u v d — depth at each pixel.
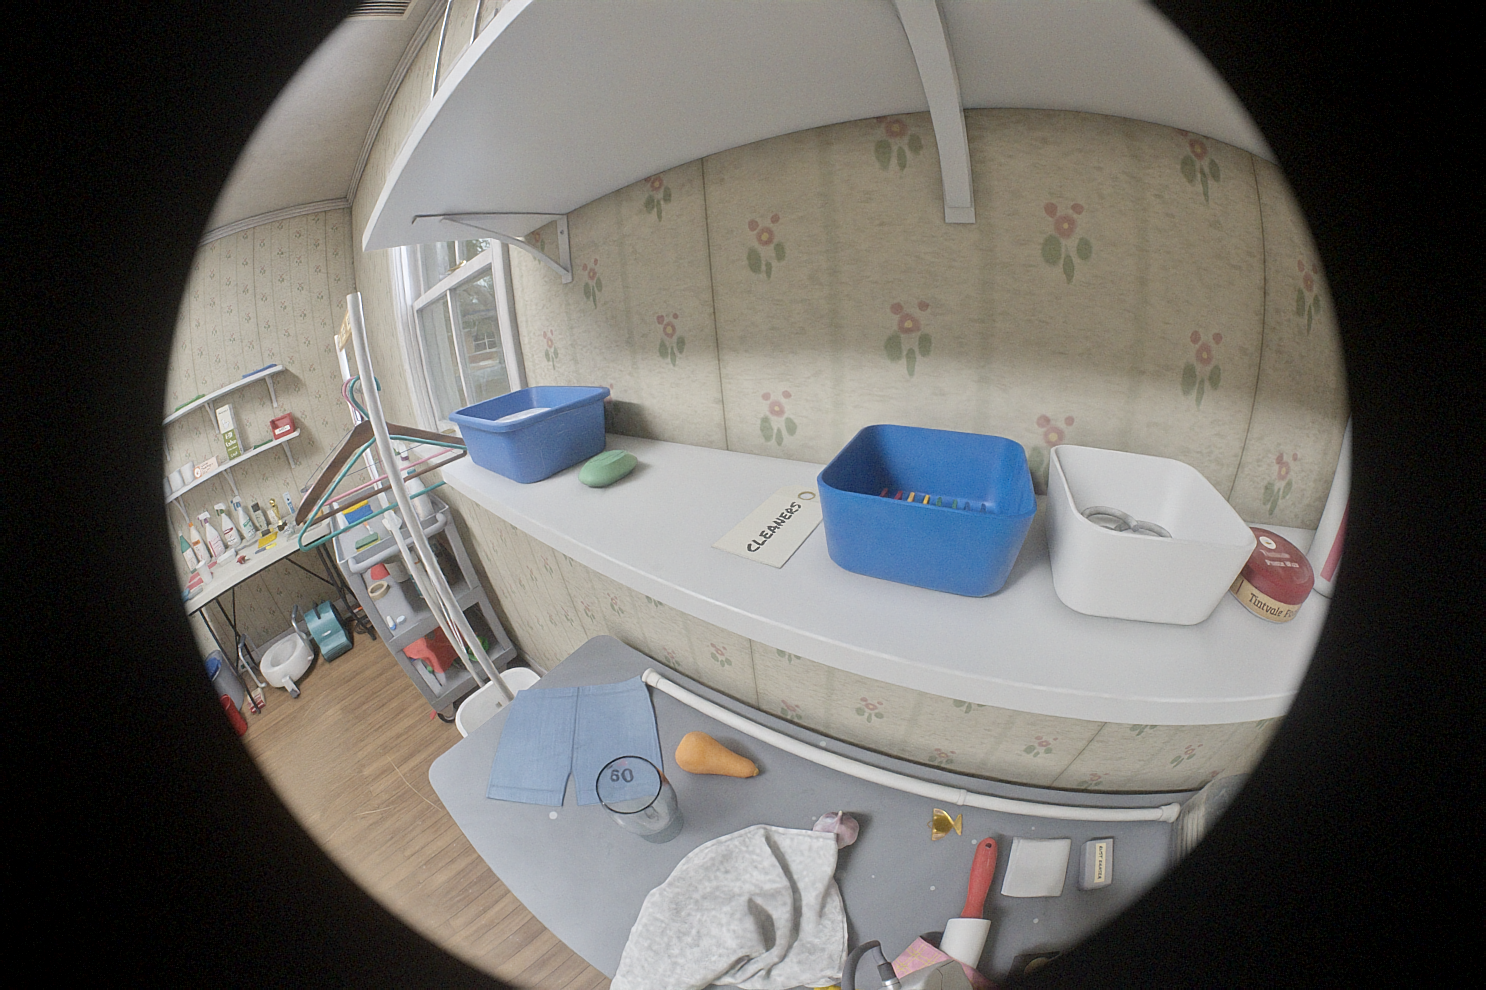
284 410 1.275
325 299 1.406
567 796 0.416
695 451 0.455
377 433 0.427
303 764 0.595
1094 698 0.120
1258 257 0.123
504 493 0.377
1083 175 0.193
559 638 1.061
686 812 0.412
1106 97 0.137
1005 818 0.330
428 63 0.560
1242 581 0.121
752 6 0.120
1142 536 0.132
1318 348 0.098
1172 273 0.180
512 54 0.119
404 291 0.998
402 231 0.313
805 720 0.574
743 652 0.580
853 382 0.353
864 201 0.289
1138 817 0.222
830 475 0.244
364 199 1.139
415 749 0.942
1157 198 0.165
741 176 0.331
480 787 0.396
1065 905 0.168
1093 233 0.207
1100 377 0.240
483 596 1.263
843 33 0.142
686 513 0.322
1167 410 0.214
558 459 0.417
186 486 0.574
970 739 0.418
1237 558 0.101
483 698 1.016
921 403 0.327
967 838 0.320
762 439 0.424
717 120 0.257
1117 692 0.115
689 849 0.357
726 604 0.219
